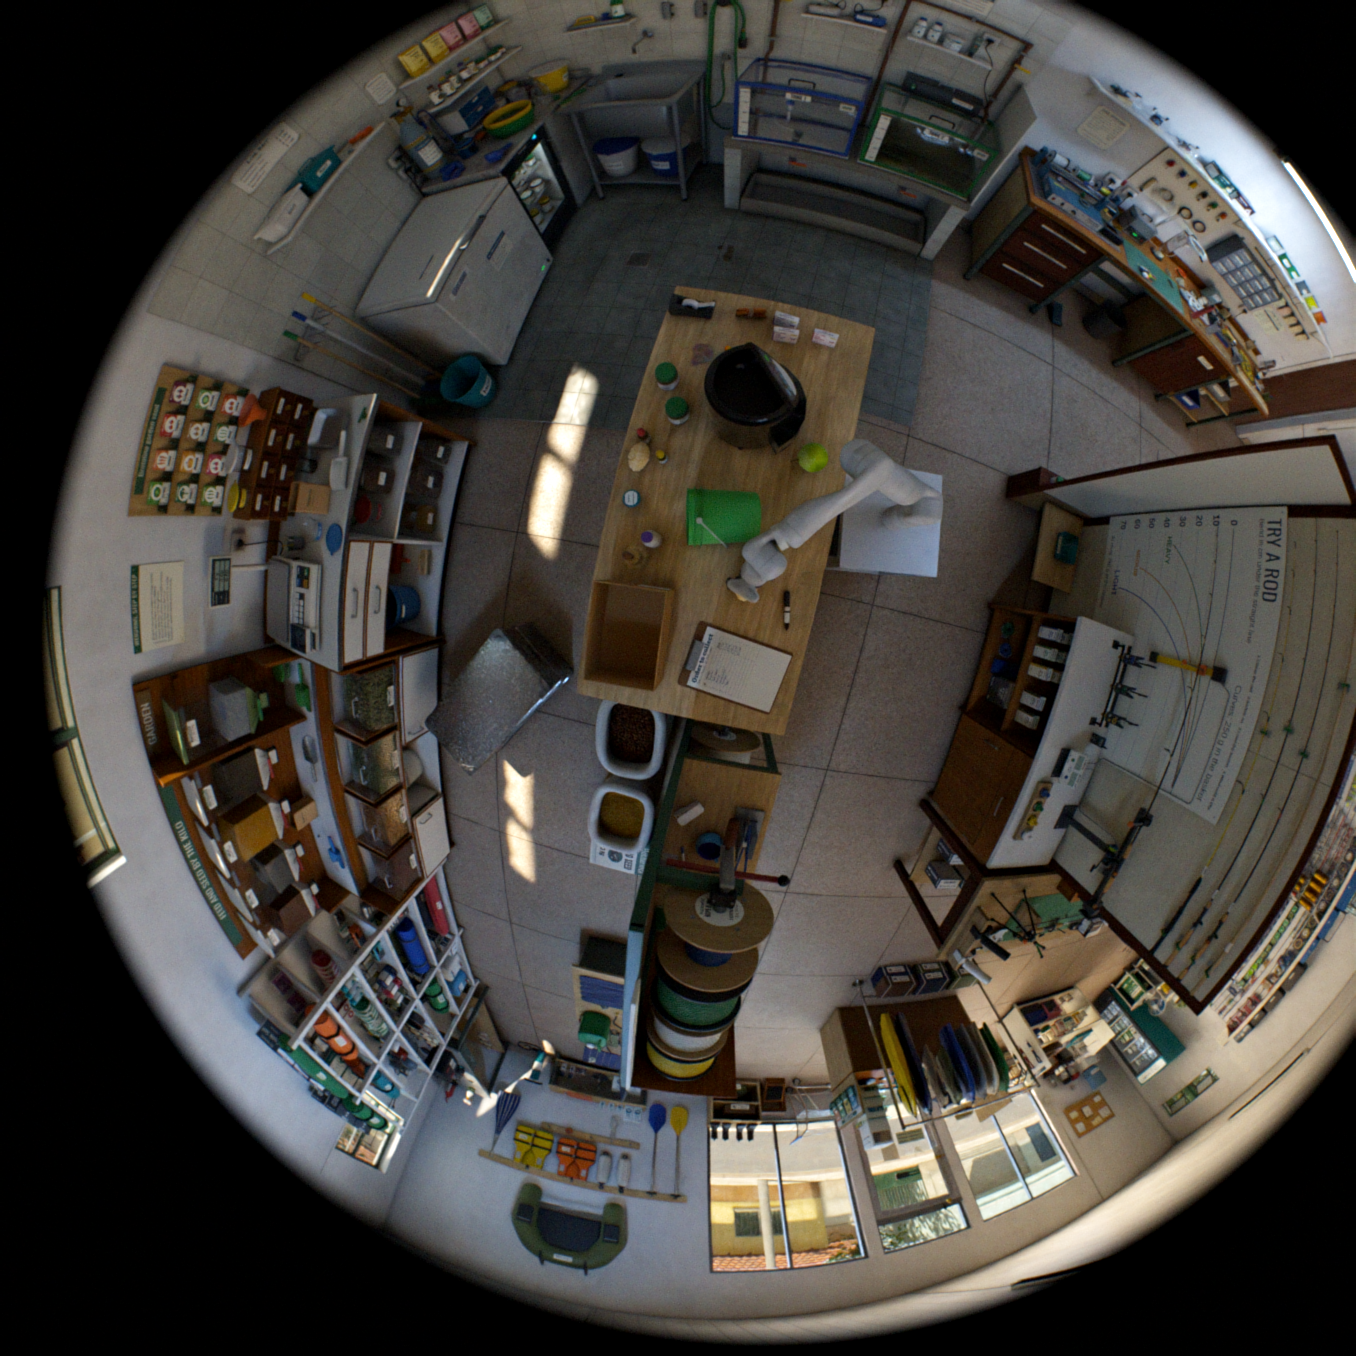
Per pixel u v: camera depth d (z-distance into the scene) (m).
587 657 1.167
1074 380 2.054
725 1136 2.260
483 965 2.526
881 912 2.593
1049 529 1.968
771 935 2.561
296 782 1.265
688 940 0.690
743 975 0.763
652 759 1.657
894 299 1.918
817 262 1.850
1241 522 0.916
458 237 0.948
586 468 1.994
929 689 2.317
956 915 1.725
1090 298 1.920
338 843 1.359
